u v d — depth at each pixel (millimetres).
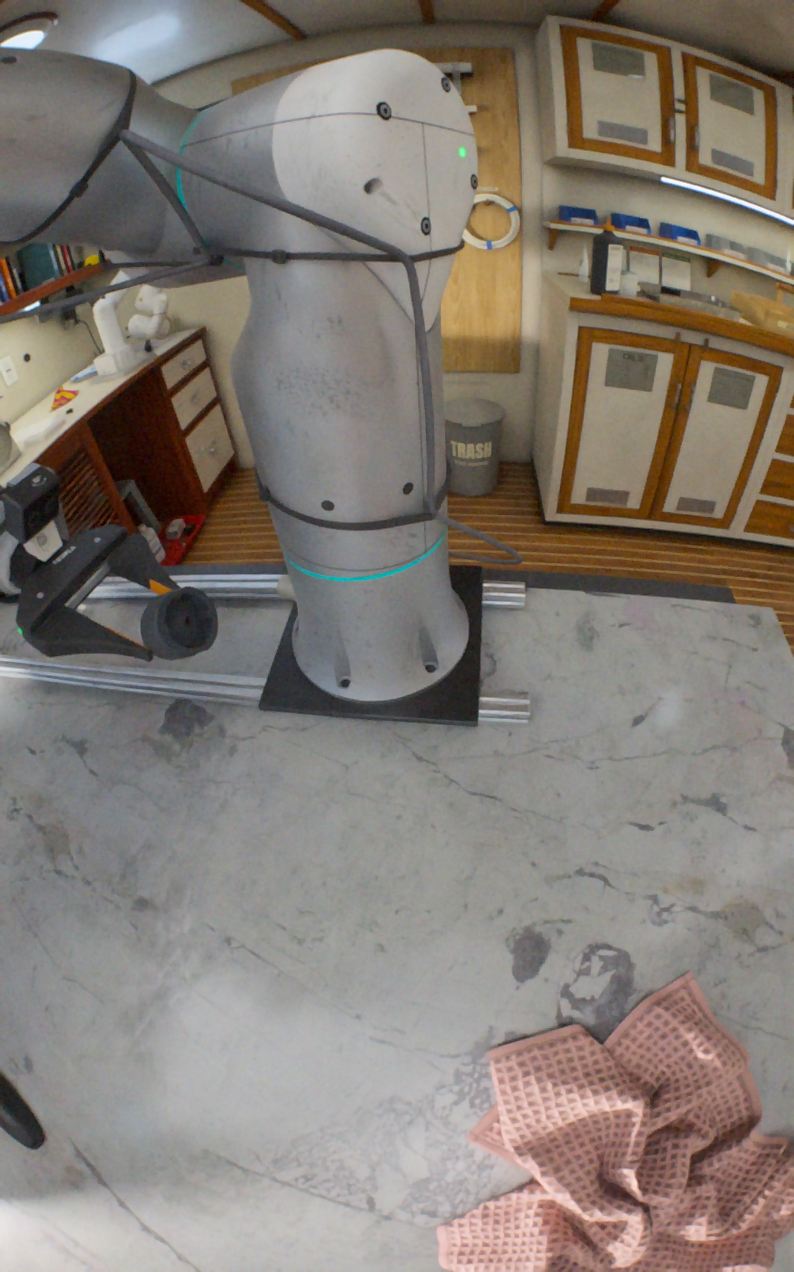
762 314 995
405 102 104
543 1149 179
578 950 284
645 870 313
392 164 122
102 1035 247
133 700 448
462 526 307
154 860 345
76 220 120
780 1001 222
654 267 1276
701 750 367
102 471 1286
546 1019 255
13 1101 180
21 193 84
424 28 614
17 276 930
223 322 1682
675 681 413
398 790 375
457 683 402
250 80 789
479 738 398
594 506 1650
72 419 1123
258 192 104
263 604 516
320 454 242
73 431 1102
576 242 1286
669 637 446
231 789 384
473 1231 145
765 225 973
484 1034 254
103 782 391
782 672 405
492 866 330
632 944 280
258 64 733
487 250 1372
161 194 140
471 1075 236
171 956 295
